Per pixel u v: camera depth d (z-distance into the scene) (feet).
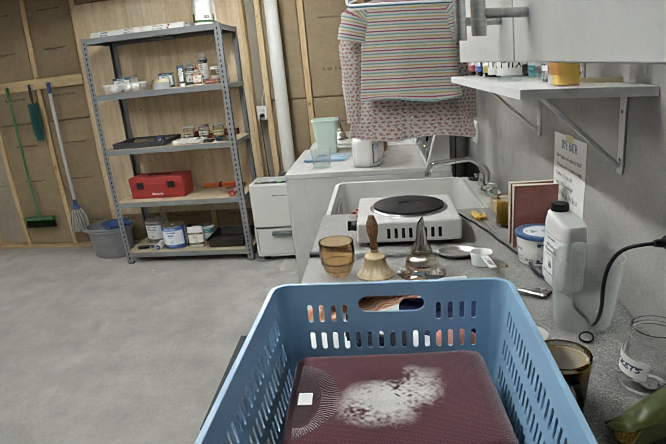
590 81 2.902
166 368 7.740
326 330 2.459
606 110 3.178
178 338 8.653
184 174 12.006
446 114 6.793
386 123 6.882
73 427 6.378
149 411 6.689
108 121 12.643
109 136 12.779
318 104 12.225
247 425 1.756
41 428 6.360
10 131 12.995
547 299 3.268
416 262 3.733
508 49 1.523
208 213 13.386
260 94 12.486
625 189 3.006
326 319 2.442
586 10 0.915
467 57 2.228
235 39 11.698
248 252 12.023
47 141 13.028
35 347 8.535
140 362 7.942
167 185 11.909
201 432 1.424
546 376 1.653
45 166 13.273
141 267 12.098
